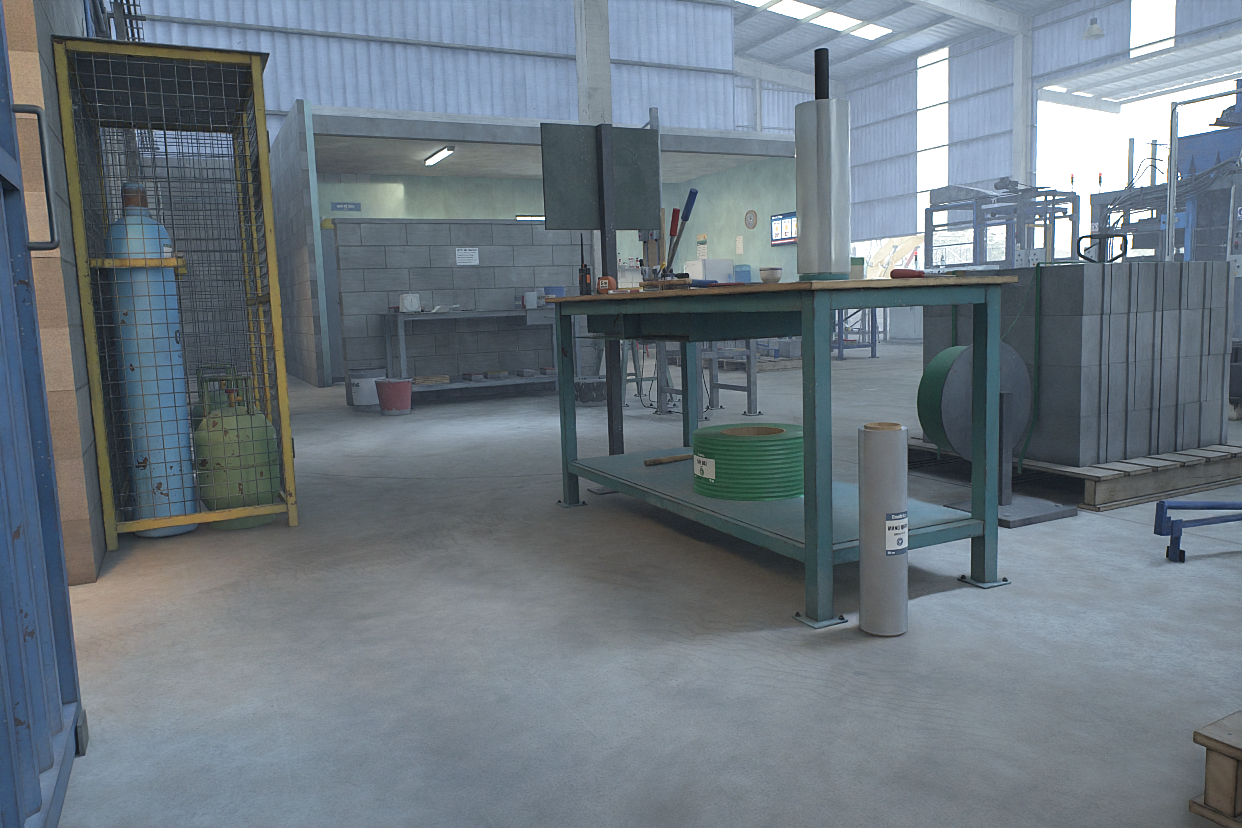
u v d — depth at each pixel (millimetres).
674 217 3466
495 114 15183
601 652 2093
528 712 1797
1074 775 1490
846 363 10862
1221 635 2058
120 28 6786
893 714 1730
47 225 2673
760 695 1835
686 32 16648
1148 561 2630
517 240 8539
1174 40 20319
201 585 2740
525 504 3705
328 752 1662
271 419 3982
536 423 6293
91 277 3380
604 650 2105
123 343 3271
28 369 1675
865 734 1655
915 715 1723
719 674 1945
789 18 25219
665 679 1930
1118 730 1635
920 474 4020
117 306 3151
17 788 1231
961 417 3240
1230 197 12691
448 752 1646
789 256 13824
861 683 1874
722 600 2426
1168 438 3613
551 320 8060
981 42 25052
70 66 3201
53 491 1710
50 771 1487
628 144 3838
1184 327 3582
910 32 25315
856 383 8324
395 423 6591
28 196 2646
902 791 1461
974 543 2487
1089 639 2063
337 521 3524
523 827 1399
